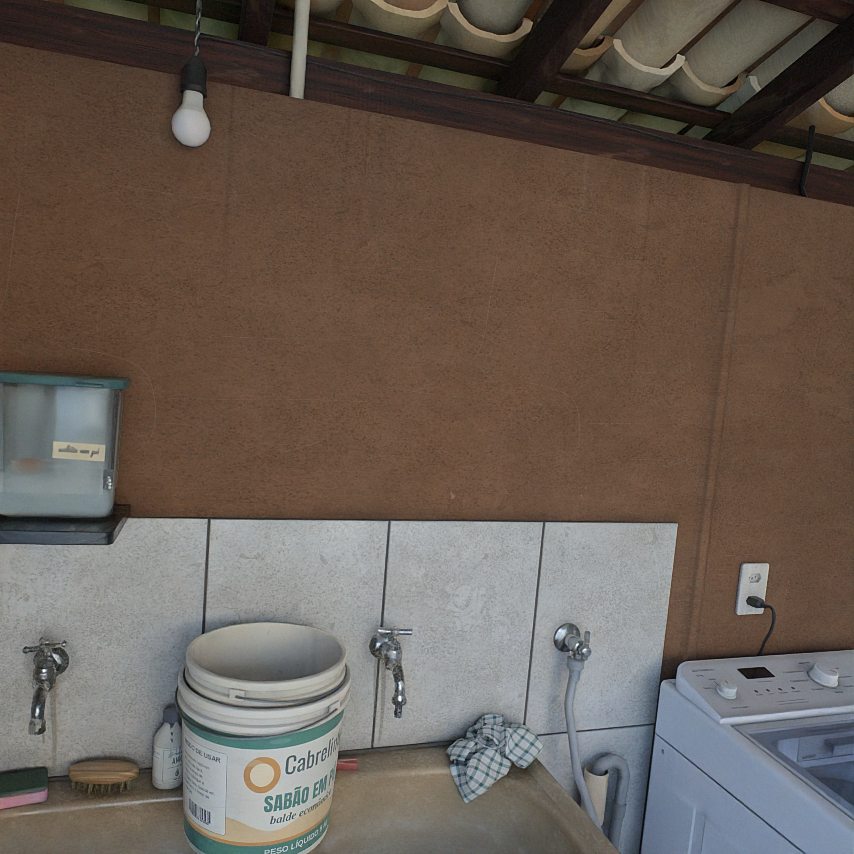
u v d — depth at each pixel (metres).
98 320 1.173
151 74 1.157
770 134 1.546
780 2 1.294
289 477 1.299
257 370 1.261
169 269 1.198
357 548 1.344
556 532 1.472
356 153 1.272
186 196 1.194
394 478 1.361
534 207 1.388
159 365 1.210
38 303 1.144
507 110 1.414
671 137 1.534
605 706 1.558
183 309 1.212
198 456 1.246
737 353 1.574
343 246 1.283
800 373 1.634
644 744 1.601
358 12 1.368
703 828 1.391
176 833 1.209
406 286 1.327
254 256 1.238
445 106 1.375
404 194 1.307
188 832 1.082
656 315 1.499
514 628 1.466
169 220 1.190
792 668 1.582
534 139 1.438
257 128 1.216
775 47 1.546
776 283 1.585
